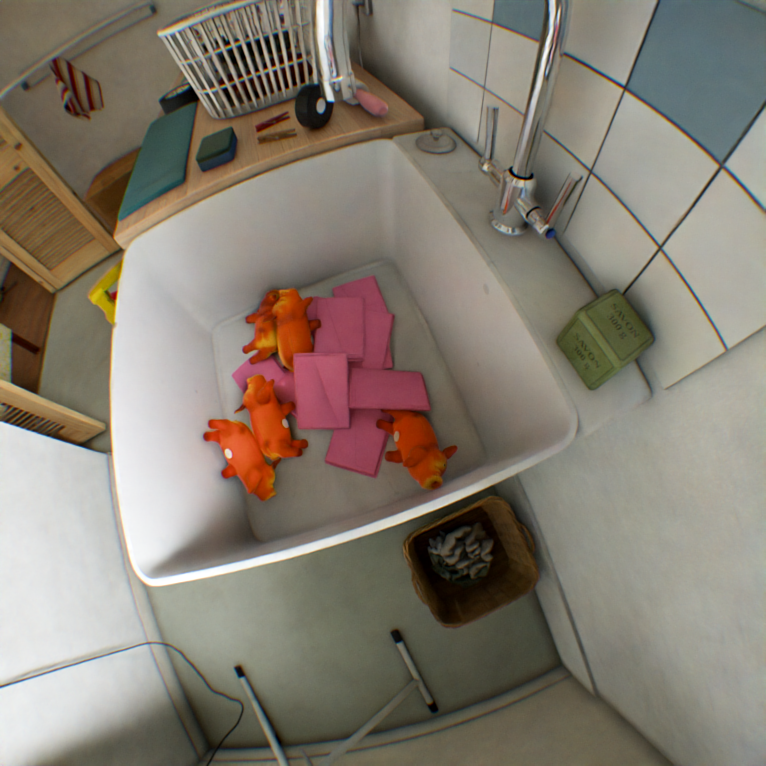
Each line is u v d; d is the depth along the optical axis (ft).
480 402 1.795
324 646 3.067
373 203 1.972
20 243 3.805
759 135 0.316
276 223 1.831
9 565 1.530
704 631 0.813
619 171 0.754
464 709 2.663
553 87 0.673
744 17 0.200
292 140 1.523
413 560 2.905
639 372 1.038
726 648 0.679
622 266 0.939
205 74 1.937
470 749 1.962
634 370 1.042
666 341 0.859
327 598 3.287
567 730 1.731
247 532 1.780
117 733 1.537
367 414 2.059
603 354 0.865
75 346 4.710
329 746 2.433
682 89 0.415
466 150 1.503
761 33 0.194
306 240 2.046
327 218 1.952
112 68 2.746
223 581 3.343
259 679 2.873
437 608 2.773
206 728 2.517
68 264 4.957
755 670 0.522
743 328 0.555
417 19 1.207
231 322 2.375
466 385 1.925
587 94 0.684
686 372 0.807
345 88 0.572
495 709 2.481
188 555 1.175
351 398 1.868
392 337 2.260
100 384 4.369
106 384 4.361
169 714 2.279
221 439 1.783
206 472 1.639
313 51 1.478
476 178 1.407
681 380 0.850
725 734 0.580
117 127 3.699
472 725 2.346
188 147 1.629
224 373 2.229
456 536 3.215
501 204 1.164
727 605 0.704
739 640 0.622
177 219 1.484
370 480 1.949
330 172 1.658
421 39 1.307
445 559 3.175
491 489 3.657
